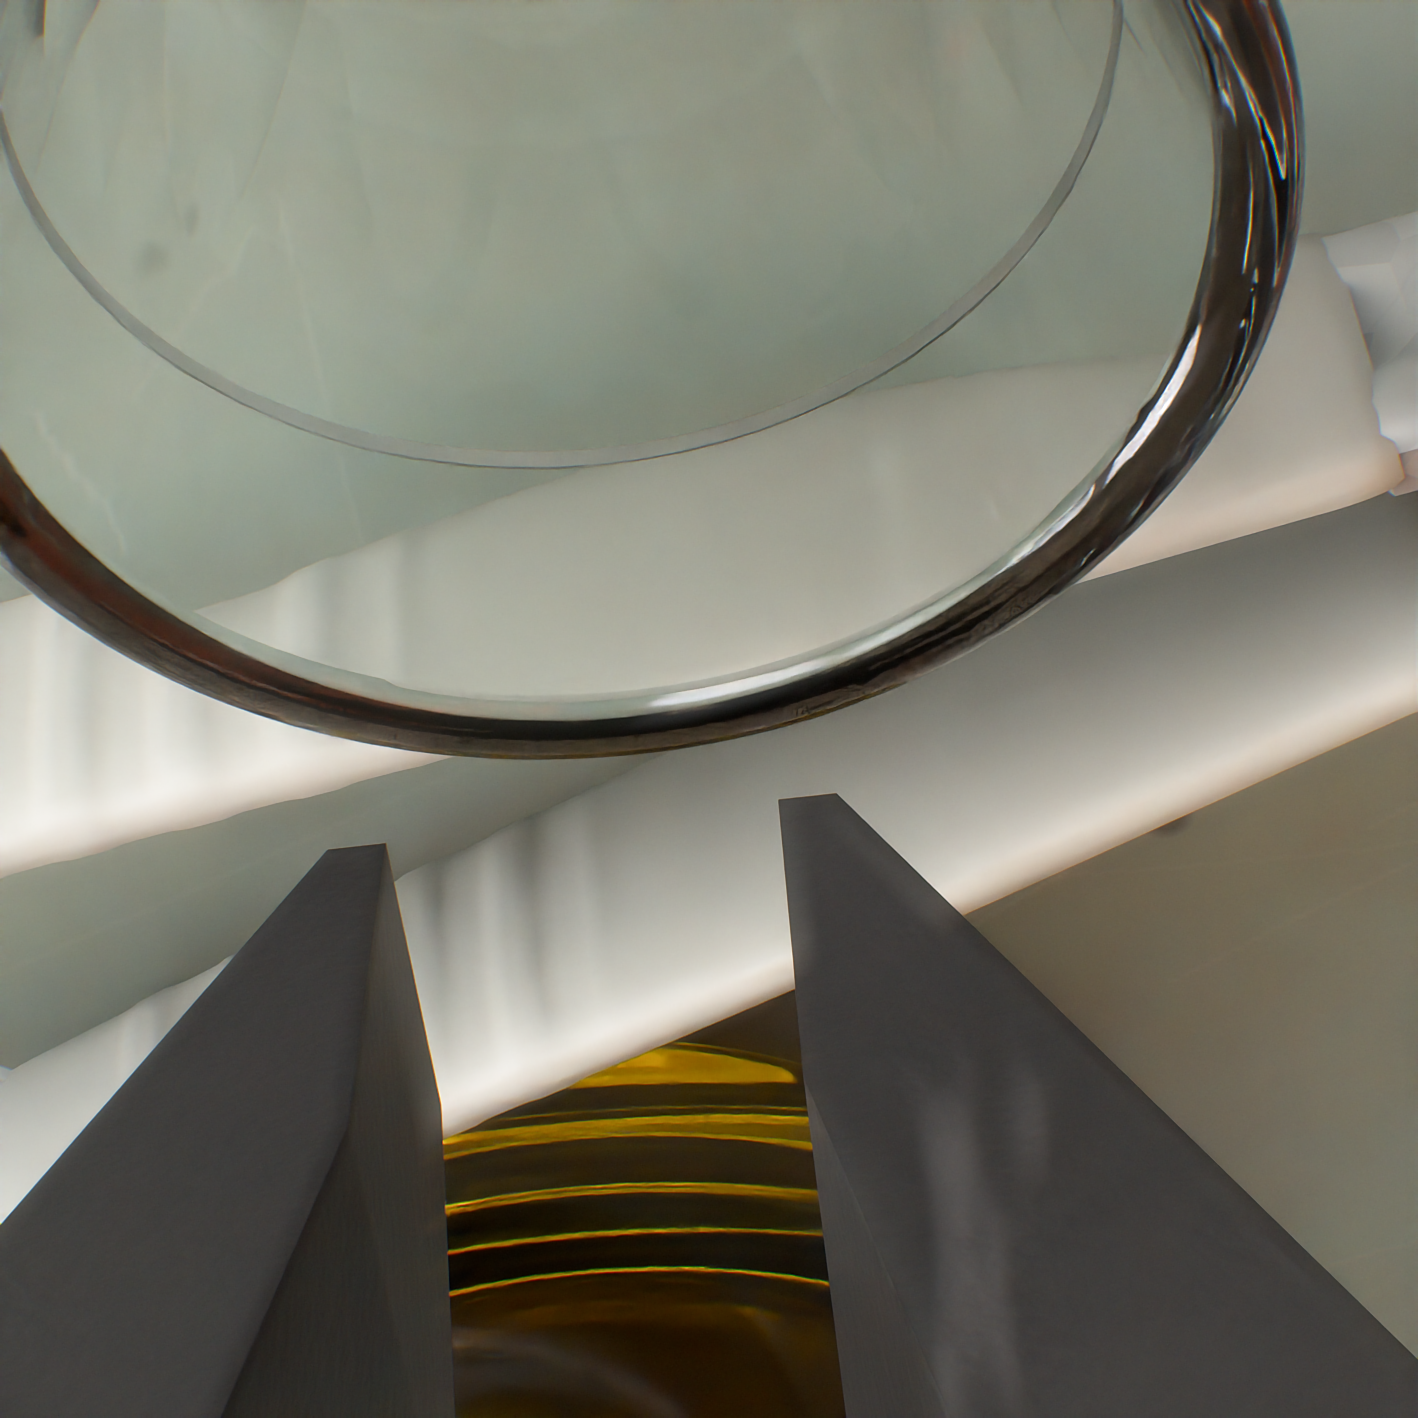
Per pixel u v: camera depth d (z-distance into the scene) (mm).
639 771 233
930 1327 80
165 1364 82
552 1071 224
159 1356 83
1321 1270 81
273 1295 85
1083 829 214
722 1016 222
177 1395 81
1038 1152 87
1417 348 202
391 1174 99
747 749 229
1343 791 250
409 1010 107
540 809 245
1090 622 221
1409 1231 282
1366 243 207
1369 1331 78
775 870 222
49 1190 90
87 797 208
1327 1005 264
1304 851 253
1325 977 262
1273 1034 265
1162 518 199
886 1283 83
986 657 224
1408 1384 76
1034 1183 85
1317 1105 271
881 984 95
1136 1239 83
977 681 223
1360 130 214
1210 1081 268
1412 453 198
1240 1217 83
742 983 220
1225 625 216
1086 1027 263
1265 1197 278
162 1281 86
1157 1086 268
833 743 226
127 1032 242
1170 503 199
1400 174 216
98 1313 85
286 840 245
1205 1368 78
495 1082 225
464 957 231
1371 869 255
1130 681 217
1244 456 199
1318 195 216
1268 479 198
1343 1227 281
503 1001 226
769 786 226
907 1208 85
